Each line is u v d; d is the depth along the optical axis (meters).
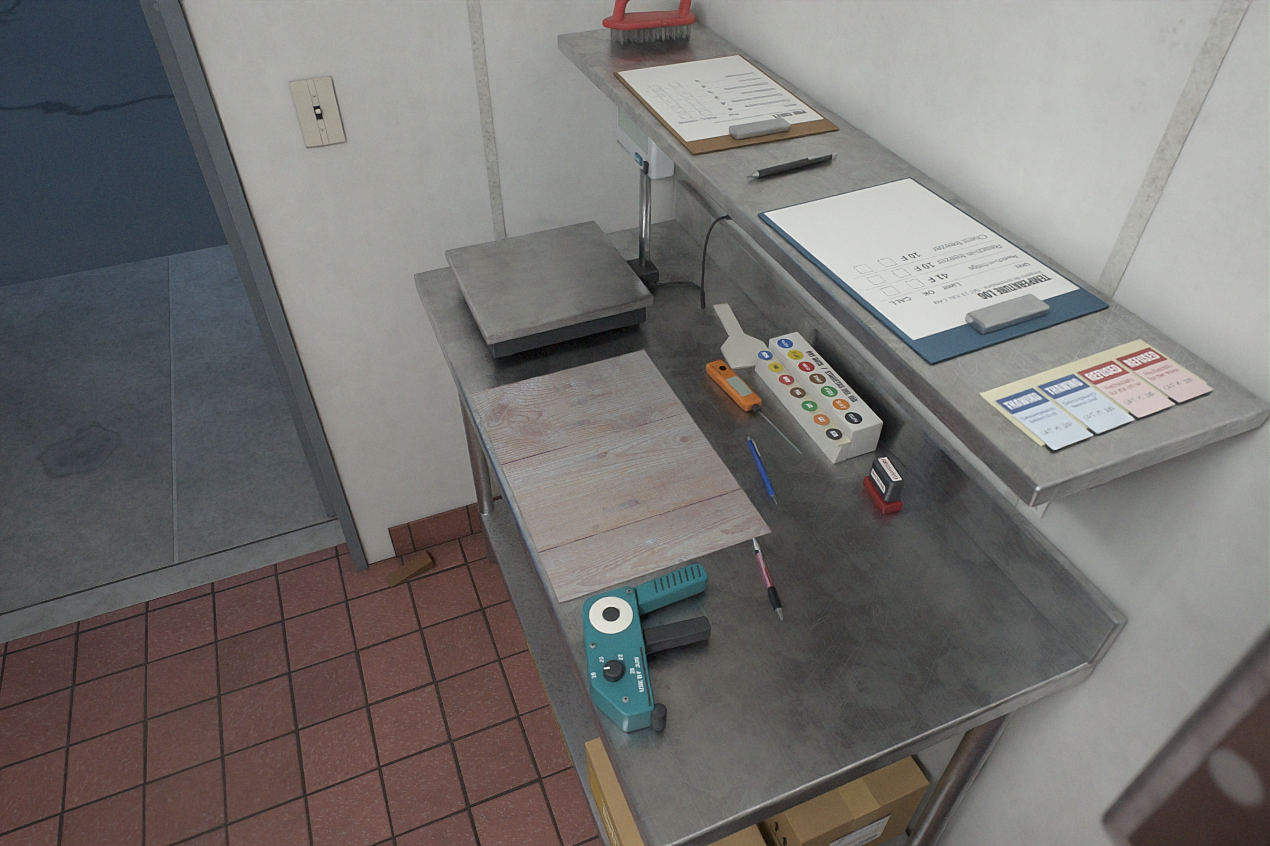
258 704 1.955
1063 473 0.694
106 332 3.031
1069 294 0.882
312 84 1.454
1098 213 0.877
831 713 0.984
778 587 1.117
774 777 0.928
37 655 2.054
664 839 0.880
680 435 1.334
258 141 1.484
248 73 1.411
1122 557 0.965
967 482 1.151
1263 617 0.823
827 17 1.209
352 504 2.098
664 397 1.403
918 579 1.126
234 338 3.002
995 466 0.722
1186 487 0.864
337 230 1.640
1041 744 1.185
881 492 1.205
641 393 1.410
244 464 2.533
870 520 1.203
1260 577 0.815
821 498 1.235
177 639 2.085
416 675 2.008
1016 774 1.257
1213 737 0.219
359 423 1.950
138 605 2.161
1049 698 1.144
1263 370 0.761
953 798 1.303
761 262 1.547
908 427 1.245
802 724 0.974
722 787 0.920
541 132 1.674
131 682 1.998
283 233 1.603
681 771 0.934
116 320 3.086
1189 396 0.761
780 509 1.219
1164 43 0.768
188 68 1.362
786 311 1.494
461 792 1.800
